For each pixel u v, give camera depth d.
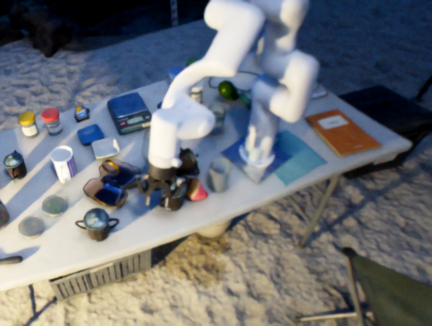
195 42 2.886
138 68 2.860
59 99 2.884
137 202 1.077
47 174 1.296
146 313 1.449
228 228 1.593
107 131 1.361
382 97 1.395
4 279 1.028
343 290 1.177
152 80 2.681
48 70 3.286
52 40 3.501
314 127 1.006
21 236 1.128
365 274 0.888
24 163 1.303
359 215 1.357
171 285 1.502
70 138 1.401
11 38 4.182
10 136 1.533
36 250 1.070
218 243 1.558
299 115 0.770
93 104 1.514
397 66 1.903
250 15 0.624
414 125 1.244
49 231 1.108
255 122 0.915
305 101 0.741
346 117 0.982
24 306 1.677
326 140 0.954
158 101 1.392
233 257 1.478
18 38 4.165
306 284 1.250
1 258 1.088
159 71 2.738
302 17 0.639
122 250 0.974
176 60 2.777
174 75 1.328
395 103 1.346
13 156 1.285
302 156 0.958
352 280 0.953
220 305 1.344
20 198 1.252
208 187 1.020
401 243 1.214
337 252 1.286
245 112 1.184
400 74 1.848
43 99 2.957
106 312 1.520
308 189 1.555
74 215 1.122
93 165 1.255
